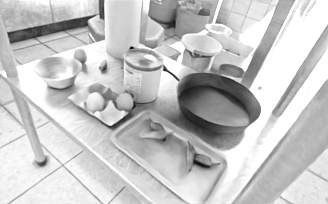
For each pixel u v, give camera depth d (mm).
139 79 520
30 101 537
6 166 819
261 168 220
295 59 1842
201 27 1922
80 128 483
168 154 461
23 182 783
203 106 610
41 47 1535
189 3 1951
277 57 1376
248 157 495
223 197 409
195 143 485
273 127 593
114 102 527
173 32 2171
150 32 1425
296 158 183
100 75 656
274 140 553
